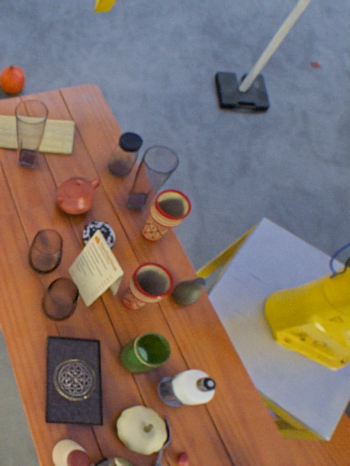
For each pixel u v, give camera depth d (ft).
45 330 2.370
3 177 2.830
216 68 7.039
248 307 2.651
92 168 2.876
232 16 7.645
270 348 2.538
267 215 5.776
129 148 2.566
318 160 6.215
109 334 2.366
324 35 7.457
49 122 3.011
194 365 2.299
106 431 2.143
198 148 6.275
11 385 4.720
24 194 2.773
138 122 6.481
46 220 2.688
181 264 2.567
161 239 2.642
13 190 2.785
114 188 2.807
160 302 2.456
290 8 7.776
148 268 2.181
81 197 2.519
